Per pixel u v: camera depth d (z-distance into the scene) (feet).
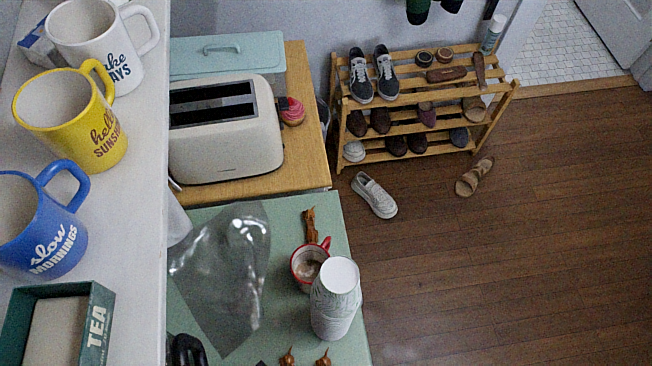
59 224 1.302
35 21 2.009
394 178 6.644
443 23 5.515
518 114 7.303
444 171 6.725
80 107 1.624
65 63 1.862
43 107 1.518
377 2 5.050
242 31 5.102
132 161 1.654
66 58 1.600
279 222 3.135
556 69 7.823
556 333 5.578
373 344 5.463
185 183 3.204
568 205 6.484
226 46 3.376
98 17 1.717
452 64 5.611
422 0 4.579
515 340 5.525
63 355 1.248
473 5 5.331
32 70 1.864
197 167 3.017
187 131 2.753
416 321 5.612
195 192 3.238
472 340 5.513
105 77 1.632
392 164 6.765
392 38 5.601
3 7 1.926
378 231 6.211
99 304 1.287
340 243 3.067
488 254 6.079
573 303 5.771
